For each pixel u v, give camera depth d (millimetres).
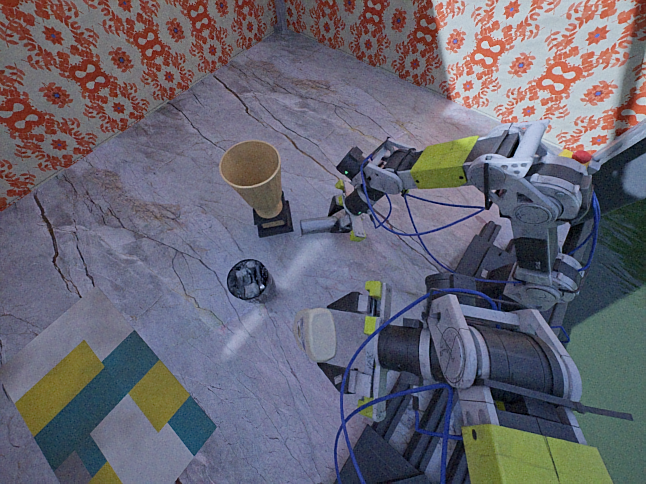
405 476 399
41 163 683
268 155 479
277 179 451
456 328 194
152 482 428
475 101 792
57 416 471
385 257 600
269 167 508
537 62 631
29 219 661
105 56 663
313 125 797
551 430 153
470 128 781
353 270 587
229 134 786
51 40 573
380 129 785
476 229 628
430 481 424
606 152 655
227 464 437
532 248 341
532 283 395
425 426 433
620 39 523
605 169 1065
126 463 439
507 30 623
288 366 502
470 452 164
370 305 336
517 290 424
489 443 148
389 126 790
